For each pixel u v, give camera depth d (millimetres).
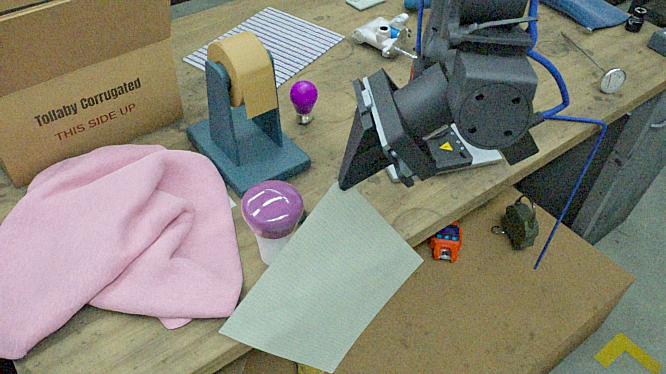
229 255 716
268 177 796
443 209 793
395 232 722
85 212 688
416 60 789
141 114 858
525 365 1246
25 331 611
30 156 776
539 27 1161
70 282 638
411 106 522
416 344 1273
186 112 926
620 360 1517
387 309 1335
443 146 855
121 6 720
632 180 1533
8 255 678
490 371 1233
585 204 1477
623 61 1080
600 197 1430
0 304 640
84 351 624
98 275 643
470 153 862
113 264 652
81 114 791
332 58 1054
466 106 440
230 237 737
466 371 1232
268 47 1068
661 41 1090
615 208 1634
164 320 649
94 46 736
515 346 1278
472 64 443
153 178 733
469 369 1235
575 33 1149
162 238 694
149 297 645
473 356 1257
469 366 1240
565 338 1297
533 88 428
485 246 1480
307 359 761
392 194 810
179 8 2773
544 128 928
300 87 859
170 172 781
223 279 673
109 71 781
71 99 768
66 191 741
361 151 574
